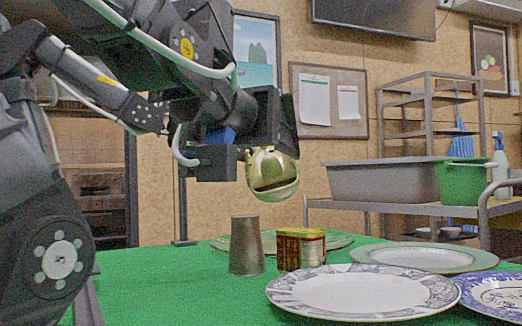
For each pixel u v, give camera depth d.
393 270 0.649
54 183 0.224
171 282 0.709
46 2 4.019
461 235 2.407
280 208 2.170
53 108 5.466
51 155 0.720
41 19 4.440
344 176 1.729
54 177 0.227
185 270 0.795
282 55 2.209
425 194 1.503
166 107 0.718
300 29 2.268
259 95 0.489
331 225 2.315
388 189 1.572
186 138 0.658
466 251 0.789
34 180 0.210
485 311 0.456
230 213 2.041
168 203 1.903
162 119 0.714
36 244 0.203
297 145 0.543
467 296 0.518
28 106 0.686
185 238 1.087
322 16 2.186
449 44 2.815
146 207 1.857
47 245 0.208
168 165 1.909
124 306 0.585
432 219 2.113
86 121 5.778
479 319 0.491
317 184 2.282
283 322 0.502
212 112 0.405
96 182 5.720
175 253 0.972
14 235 0.202
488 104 2.982
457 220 1.758
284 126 0.509
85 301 0.535
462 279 0.594
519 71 3.150
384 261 0.781
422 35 2.523
